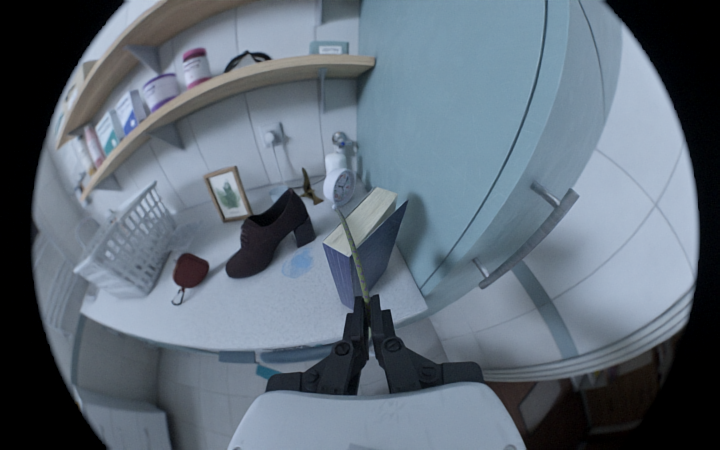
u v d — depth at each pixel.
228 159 0.415
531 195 0.109
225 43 0.134
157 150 0.228
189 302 0.202
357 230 0.131
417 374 0.050
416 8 0.069
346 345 0.068
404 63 0.152
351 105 0.430
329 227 0.385
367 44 0.224
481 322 0.540
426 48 0.104
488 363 0.463
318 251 0.330
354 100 0.419
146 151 0.194
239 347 0.174
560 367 0.144
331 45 0.198
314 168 0.572
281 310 0.233
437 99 0.132
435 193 0.188
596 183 0.104
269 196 0.489
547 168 0.082
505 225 0.139
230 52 0.165
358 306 0.096
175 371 0.408
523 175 0.079
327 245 0.119
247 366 0.671
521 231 0.194
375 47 0.201
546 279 0.270
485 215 0.122
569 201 0.059
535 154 0.065
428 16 0.068
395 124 0.240
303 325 0.220
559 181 0.113
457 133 0.126
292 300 0.248
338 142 0.451
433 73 0.117
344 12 0.176
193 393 0.369
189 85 0.130
